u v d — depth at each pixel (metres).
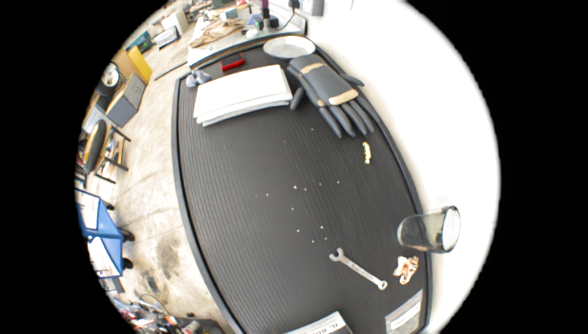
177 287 0.960
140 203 1.137
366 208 0.278
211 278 0.244
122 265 0.712
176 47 1.890
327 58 0.365
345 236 0.268
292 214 0.278
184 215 0.269
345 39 0.314
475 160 0.117
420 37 0.109
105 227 0.791
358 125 0.284
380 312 0.220
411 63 0.180
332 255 0.254
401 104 0.277
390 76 0.261
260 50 0.389
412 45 0.143
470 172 0.136
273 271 0.255
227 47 0.413
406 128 0.296
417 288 0.226
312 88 0.310
